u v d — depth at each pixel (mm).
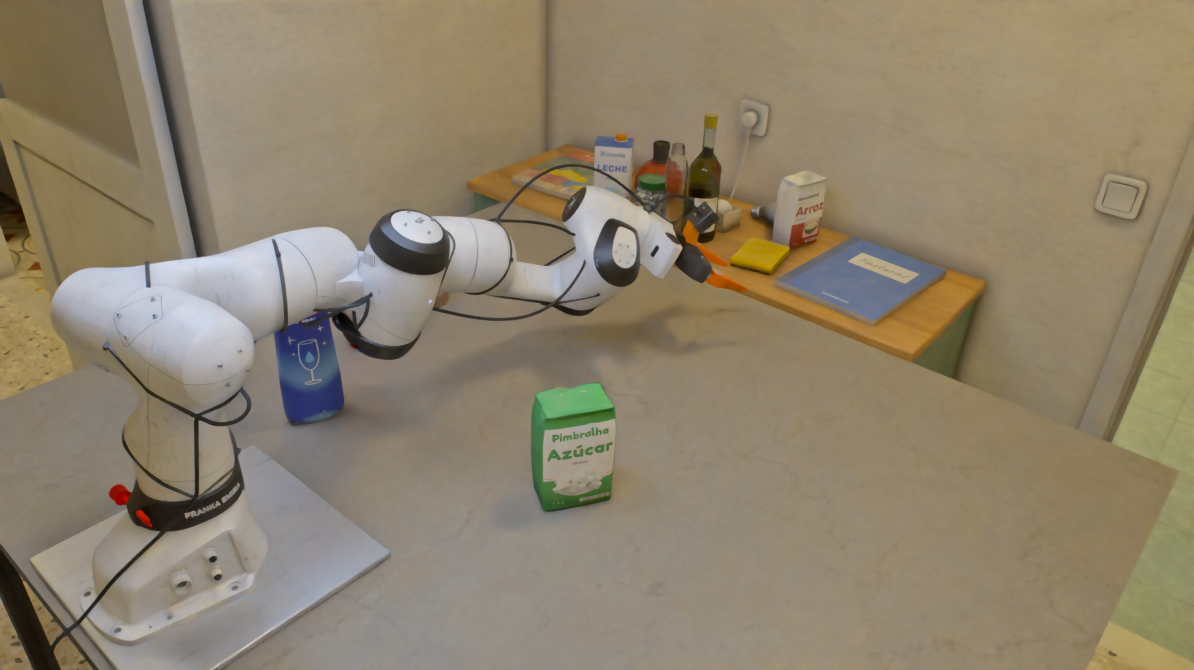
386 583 1130
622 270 1420
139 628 1034
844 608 1115
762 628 1085
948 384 1546
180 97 1887
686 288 1815
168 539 1035
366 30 2132
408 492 1275
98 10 1905
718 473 1329
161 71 1899
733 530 1228
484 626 1077
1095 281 1877
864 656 1053
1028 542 1221
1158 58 1649
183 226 2053
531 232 2020
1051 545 1217
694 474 1326
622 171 2175
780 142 2243
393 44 2206
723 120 2327
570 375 1538
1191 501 2660
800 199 2051
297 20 1985
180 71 1843
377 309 1166
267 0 1913
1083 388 1980
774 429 1424
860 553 1196
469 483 1295
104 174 2199
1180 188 1695
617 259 1418
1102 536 1234
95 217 2390
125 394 1455
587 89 2587
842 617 1102
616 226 1434
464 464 1331
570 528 1223
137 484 1050
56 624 2164
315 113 2108
